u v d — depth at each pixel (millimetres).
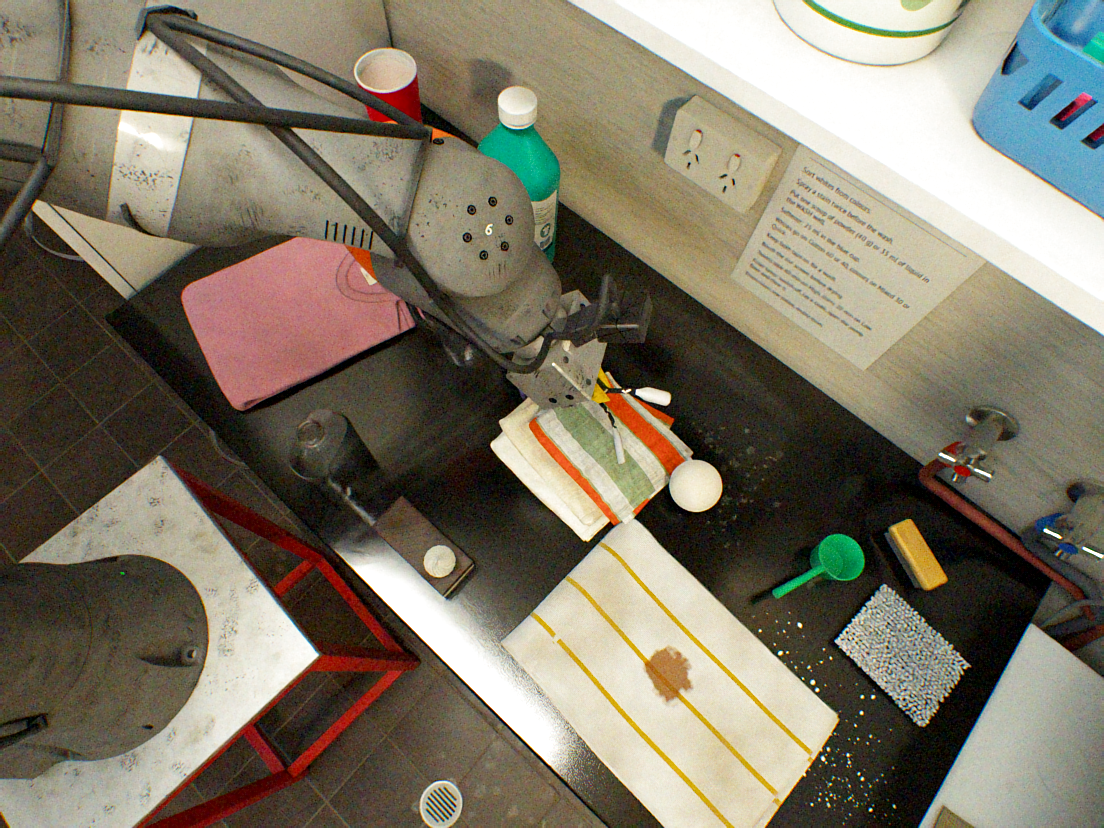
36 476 1693
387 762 1459
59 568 625
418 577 748
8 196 2055
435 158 400
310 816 1412
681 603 740
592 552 756
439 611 734
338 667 887
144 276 905
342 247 916
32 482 1686
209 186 363
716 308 899
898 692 706
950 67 364
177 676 714
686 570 758
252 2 769
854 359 775
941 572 740
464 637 724
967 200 325
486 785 1448
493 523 776
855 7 334
